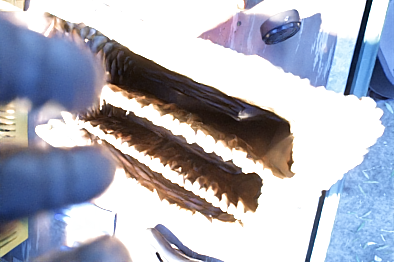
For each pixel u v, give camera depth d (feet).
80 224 1.710
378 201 2.708
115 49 1.028
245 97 0.864
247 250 1.302
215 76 0.526
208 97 1.260
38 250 1.986
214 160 1.269
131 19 0.507
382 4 1.039
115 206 1.627
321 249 1.215
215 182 0.914
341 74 1.066
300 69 1.128
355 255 2.843
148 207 1.524
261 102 0.712
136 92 1.014
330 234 1.193
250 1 1.186
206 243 1.391
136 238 1.583
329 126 0.396
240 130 1.045
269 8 1.156
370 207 2.742
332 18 1.063
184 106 1.267
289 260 1.220
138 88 1.251
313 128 0.553
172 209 1.027
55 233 1.887
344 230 2.861
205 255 1.401
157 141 1.208
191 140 0.677
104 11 0.522
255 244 1.282
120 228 1.628
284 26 0.952
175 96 1.296
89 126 1.004
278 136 0.892
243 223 0.824
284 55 1.149
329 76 1.084
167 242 1.399
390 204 2.668
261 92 0.422
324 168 0.446
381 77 2.025
